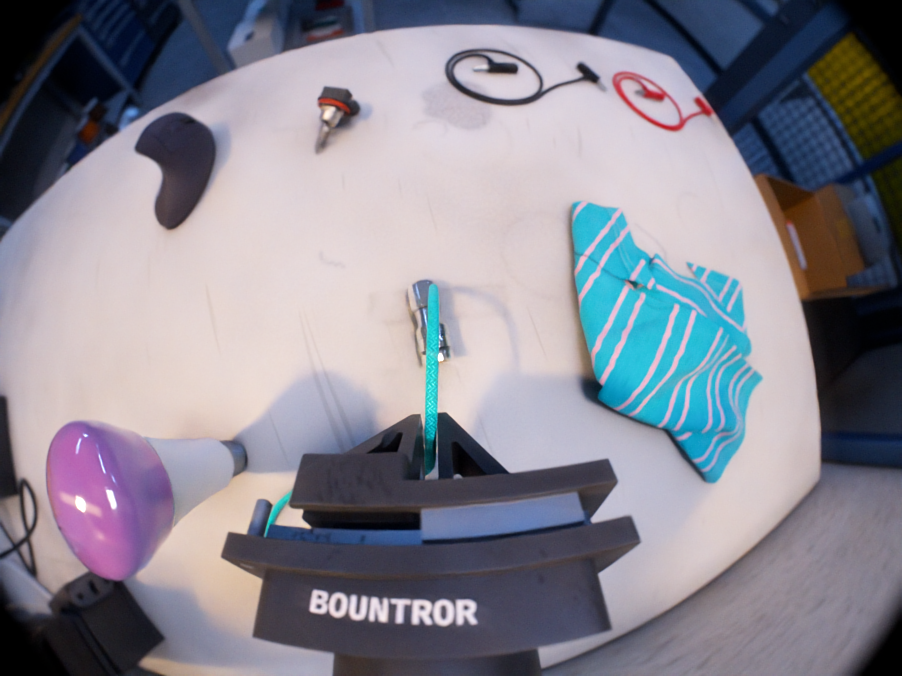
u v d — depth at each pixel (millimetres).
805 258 453
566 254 222
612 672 153
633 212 234
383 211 214
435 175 221
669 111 266
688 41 1719
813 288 447
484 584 56
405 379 200
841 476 201
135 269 190
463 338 207
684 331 184
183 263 195
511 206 223
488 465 104
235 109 218
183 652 144
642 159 246
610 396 188
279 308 199
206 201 203
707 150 263
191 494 110
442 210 218
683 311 188
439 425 121
